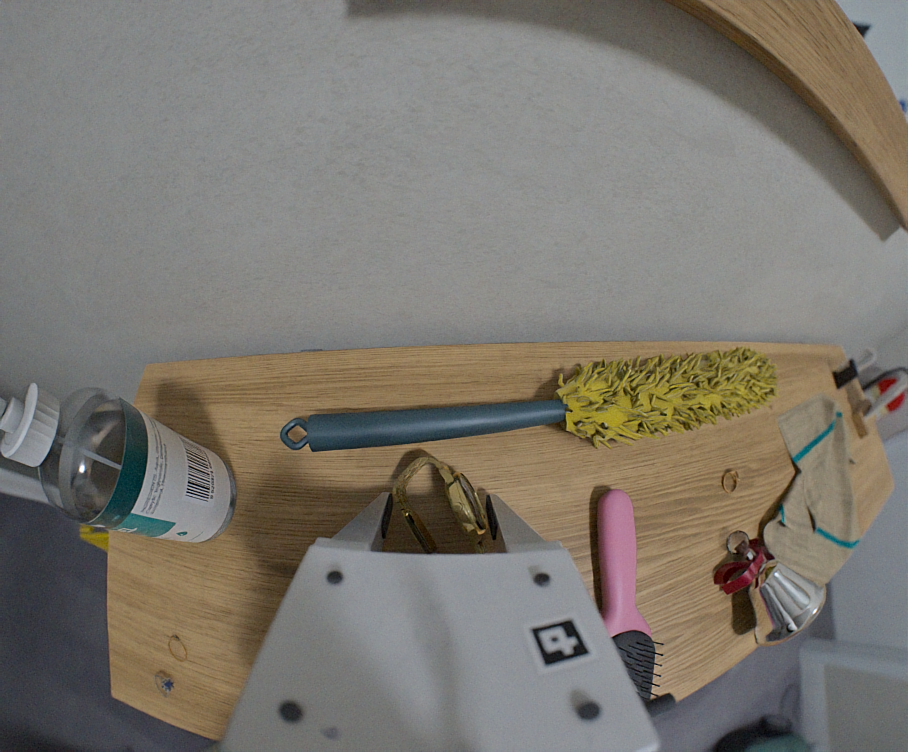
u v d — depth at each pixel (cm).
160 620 11.8
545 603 8.6
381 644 6.8
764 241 18.6
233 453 19.8
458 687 5.6
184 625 12.3
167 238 14.2
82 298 14.8
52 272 11.0
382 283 21.8
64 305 14.3
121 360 23.9
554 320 27.8
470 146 13.6
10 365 16.7
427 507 19.6
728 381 22.1
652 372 21.2
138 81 5.4
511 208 17.3
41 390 5.3
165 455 11.7
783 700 41.9
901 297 23.3
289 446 17.5
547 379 25.3
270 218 15.5
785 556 17.1
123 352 22.8
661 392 21.3
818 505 18.7
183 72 6.3
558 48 8.9
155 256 15.0
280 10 5.8
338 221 16.7
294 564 16.7
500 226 18.5
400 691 5.4
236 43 6.4
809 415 25.8
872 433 25.5
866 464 22.3
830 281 22.2
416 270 21.1
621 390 21.1
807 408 26.4
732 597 16.1
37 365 19.2
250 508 18.1
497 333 28.9
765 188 14.0
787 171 12.1
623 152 13.8
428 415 19.0
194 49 5.6
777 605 11.7
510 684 5.7
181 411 20.8
